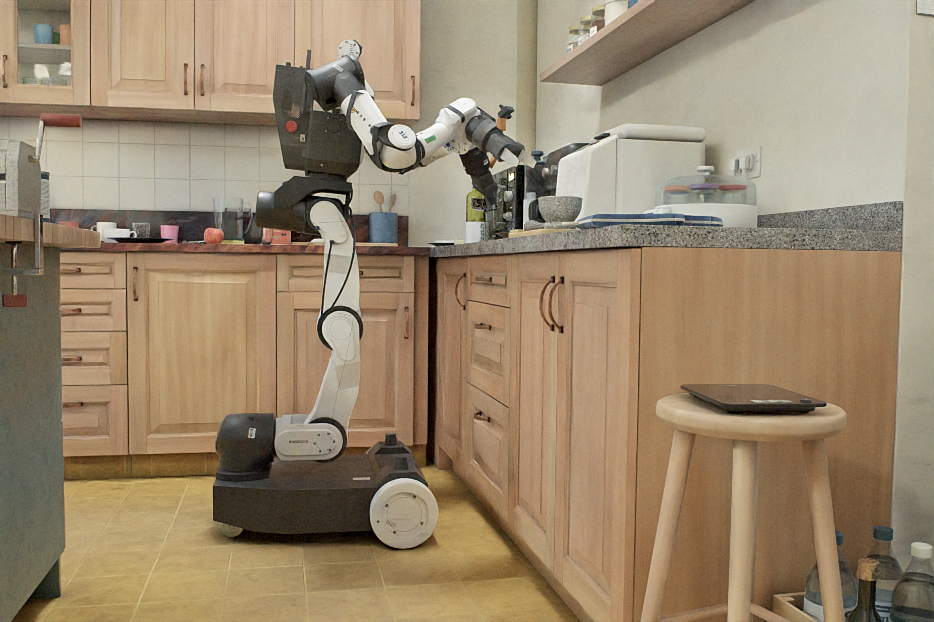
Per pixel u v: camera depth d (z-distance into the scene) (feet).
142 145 12.041
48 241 5.352
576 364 5.962
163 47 11.047
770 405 4.155
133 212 12.025
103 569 7.340
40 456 6.189
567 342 6.153
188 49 11.113
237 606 6.594
